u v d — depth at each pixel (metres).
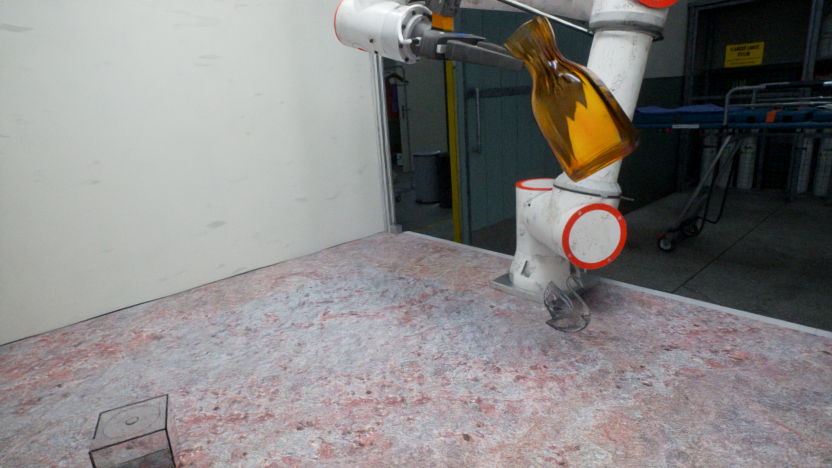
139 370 0.812
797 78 4.749
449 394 0.684
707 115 3.084
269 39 1.209
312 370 0.773
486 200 2.986
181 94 1.097
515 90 3.006
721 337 0.780
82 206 1.004
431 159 5.466
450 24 0.676
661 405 0.628
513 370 0.731
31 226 0.948
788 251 3.303
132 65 1.021
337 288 1.108
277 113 1.253
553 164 3.434
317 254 1.373
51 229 0.972
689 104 4.953
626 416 0.612
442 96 8.317
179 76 1.088
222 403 0.703
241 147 1.209
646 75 4.371
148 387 0.759
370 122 1.462
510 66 0.598
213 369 0.798
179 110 1.099
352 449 0.590
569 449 0.563
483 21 2.718
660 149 4.838
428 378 0.727
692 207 4.604
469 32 2.661
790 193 4.480
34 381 0.802
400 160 8.790
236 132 1.195
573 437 0.582
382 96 1.437
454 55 0.621
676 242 3.653
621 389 0.667
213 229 1.193
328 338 0.874
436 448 0.581
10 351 0.917
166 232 1.117
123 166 1.040
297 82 1.279
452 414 0.641
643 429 0.587
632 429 0.588
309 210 1.360
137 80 1.031
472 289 1.046
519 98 3.052
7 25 0.883
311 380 0.745
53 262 0.982
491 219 3.049
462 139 2.780
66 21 0.938
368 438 0.607
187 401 0.714
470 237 2.931
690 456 0.540
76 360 0.863
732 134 2.985
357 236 1.492
